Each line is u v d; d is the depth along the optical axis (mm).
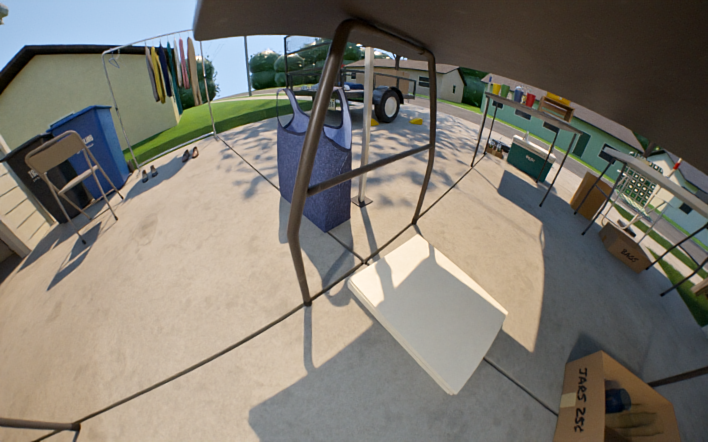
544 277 555
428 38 250
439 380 352
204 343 450
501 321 425
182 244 772
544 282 536
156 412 236
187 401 295
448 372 350
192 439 214
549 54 100
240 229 856
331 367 435
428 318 484
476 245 754
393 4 138
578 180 1869
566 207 1038
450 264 628
